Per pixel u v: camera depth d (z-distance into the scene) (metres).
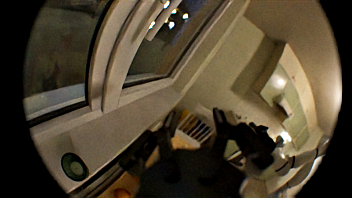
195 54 0.723
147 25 0.175
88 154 0.108
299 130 0.668
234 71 1.426
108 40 0.135
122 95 0.280
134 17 0.132
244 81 1.391
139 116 0.370
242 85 1.412
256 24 1.075
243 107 1.448
